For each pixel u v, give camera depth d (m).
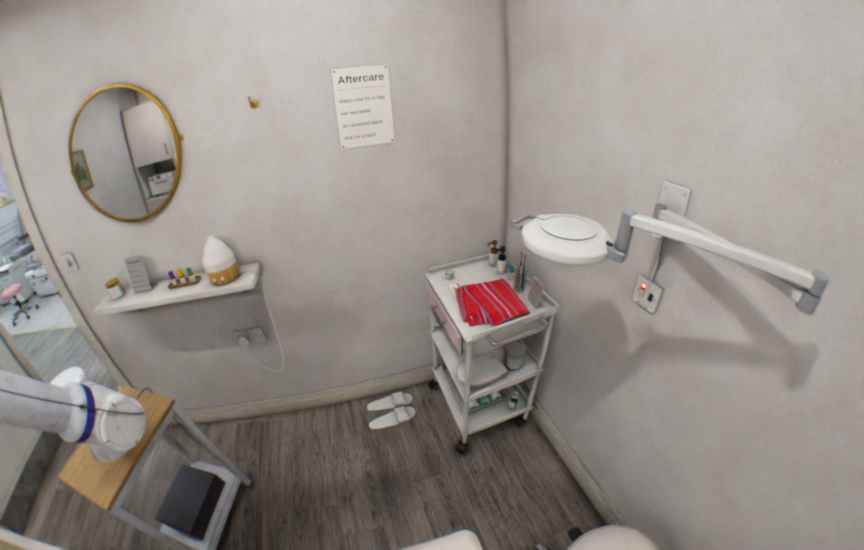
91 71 0.673
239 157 0.998
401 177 1.216
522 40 1.009
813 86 0.235
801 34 0.222
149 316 1.092
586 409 1.007
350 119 1.067
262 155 1.023
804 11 0.200
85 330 0.980
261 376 1.396
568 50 0.811
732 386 0.450
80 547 0.492
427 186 1.263
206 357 1.260
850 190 0.208
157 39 0.734
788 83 0.278
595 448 0.950
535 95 1.033
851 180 0.204
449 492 1.094
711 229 0.507
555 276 1.137
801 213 0.305
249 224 1.102
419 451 1.303
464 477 1.156
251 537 0.849
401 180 1.221
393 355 1.583
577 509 0.918
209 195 1.011
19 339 1.704
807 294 0.241
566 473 1.088
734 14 0.328
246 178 1.035
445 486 1.123
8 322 1.915
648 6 0.506
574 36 0.768
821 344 0.260
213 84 0.870
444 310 1.131
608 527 0.566
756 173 0.385
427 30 1.013
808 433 0.247
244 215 1.083
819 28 0.187
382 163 1.171
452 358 1.310
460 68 1.106
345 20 0.921
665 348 0.655
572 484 1.031
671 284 0.631
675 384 0.617
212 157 0.964
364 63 1.003
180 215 0.998
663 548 0.538
